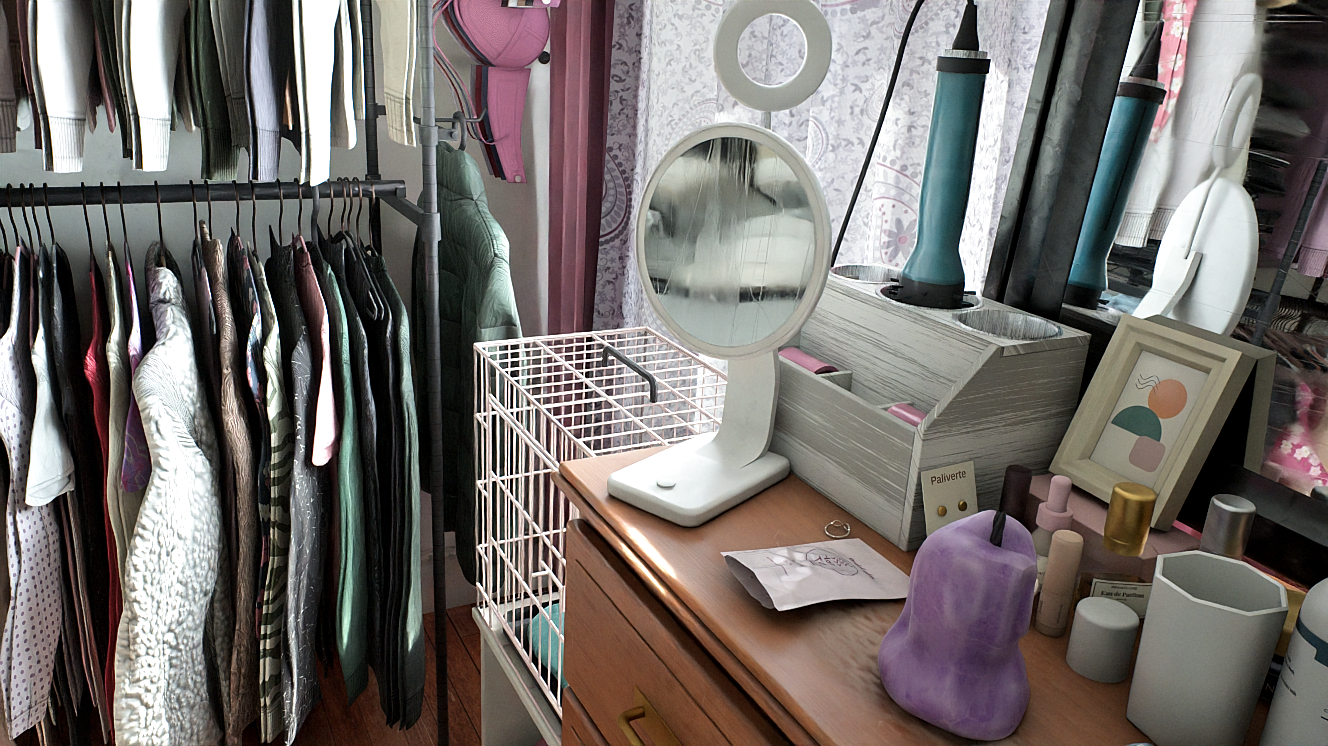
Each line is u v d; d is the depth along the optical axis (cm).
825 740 57.8
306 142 119.1
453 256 159.3
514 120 165.6
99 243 160.9
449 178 153.5
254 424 155.0
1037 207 87.9
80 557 133.9
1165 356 76.4
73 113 108.1
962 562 56.3
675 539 79.1
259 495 136.4
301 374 134.0
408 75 124.3
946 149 84.2
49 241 157.6
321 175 122.0
